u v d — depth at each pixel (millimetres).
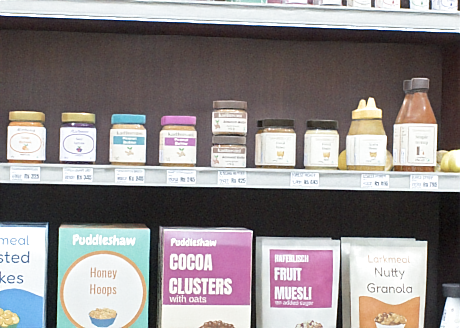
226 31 2700
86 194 2786
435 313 2894
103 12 2409
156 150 2807
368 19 2480
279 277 2484
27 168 2387
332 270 2506
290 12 2458
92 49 2787
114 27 2670
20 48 2766
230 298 2459
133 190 2800
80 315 2415
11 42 2763
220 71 2826
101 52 2790
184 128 2448
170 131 2446
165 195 2809
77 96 2783
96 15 2403
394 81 2880
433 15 2497
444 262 2840
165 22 2553
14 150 2402
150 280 2805
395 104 2881
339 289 2863
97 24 2619
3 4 2384
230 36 2804
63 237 2412
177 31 2723
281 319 2475
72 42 2781
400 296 2515
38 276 2407
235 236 2461
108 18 2439
